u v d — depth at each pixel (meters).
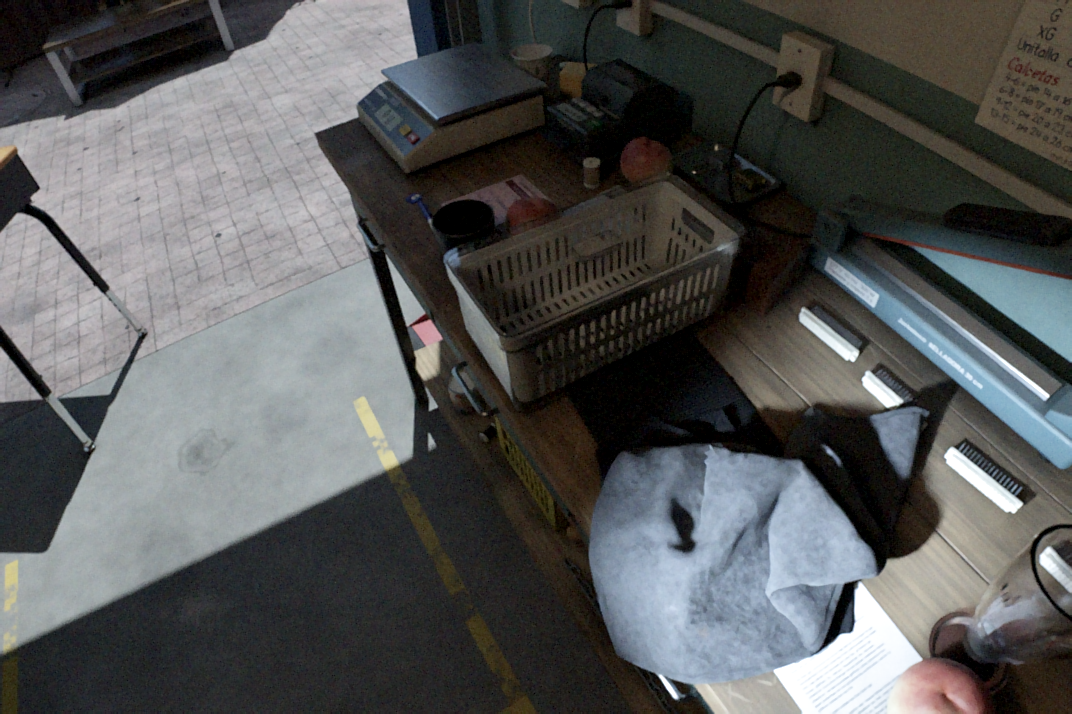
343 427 1.852
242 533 1.637
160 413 1.945
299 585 1.528
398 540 1.597
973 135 0.660
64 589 1.542
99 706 1.331
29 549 1.631
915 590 0.550
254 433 1.862
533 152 1.117
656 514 0.590
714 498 0.591
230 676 1.376
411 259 0.941
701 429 0.695
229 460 1.802
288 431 1.858
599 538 0.611
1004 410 0.643
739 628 0.538
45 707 1.332
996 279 0.710
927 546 0.577
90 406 1.992
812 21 0.791
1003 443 0.644
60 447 1.881
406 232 0.987
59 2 4.788
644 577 0.566
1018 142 0.611
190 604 1.503
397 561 1.558
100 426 1.928
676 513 0.598
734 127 1.038
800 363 0.750
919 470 0.635
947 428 0.666
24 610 1.505
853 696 0.494
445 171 1.098
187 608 1.497
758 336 0.785
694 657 0.532
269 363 2.052
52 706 1.333
